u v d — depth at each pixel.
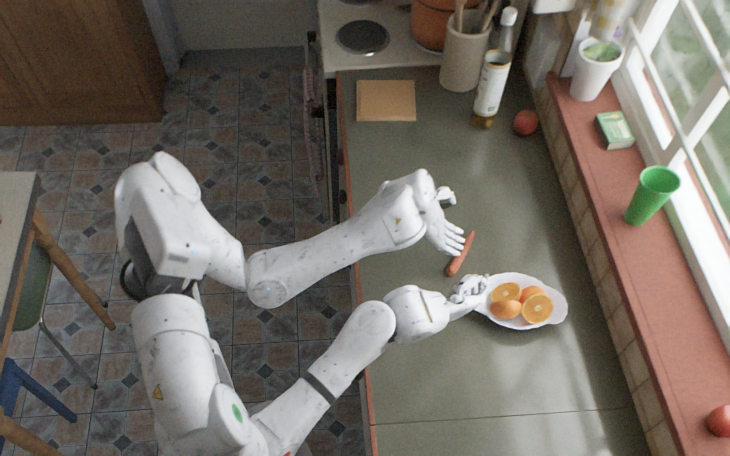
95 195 2.617
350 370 0.931
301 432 0.926
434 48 1.608
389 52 1.629
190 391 0.633
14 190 1.589
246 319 2.294
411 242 0.962
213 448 0.660
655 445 1.050
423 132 1.470
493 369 1.145
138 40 2.578
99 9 2.360
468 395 1.118
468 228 1.318
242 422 0.692
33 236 1.698
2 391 1.640
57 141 2.780
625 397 1.114
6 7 2.353
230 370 2.186
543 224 1.322
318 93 2.941
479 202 1.356
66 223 2.538
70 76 2.611
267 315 2.302
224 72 3.021
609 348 1.166
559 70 1.360
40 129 2.818
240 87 2.965
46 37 2.457
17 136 2.794
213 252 0.929
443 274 1.257
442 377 1.137
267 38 3.060
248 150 2.749
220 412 0.641
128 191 0.760
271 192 2.620
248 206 2.580
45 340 2.254
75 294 2.358
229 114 2.870
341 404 2.116
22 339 2.257
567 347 1.168
